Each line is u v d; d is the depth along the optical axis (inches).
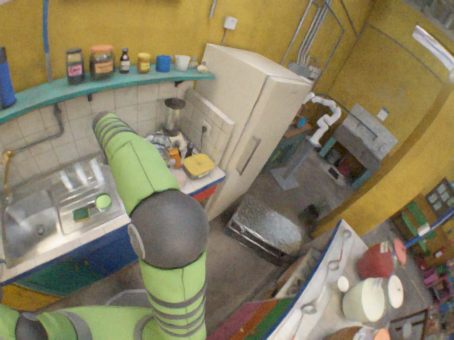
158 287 7.54
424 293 70.19
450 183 66.74
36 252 21.21
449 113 22.88
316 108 154.21
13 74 14.37
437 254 75.86
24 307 21.53
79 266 31.03
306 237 86.20
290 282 49.52
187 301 8.03
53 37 16.51
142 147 9.57
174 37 33.67
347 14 62.87
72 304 37.40
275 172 113.69
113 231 31.59
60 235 25.86
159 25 29.18
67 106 27.74
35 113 22.65
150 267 7.17
